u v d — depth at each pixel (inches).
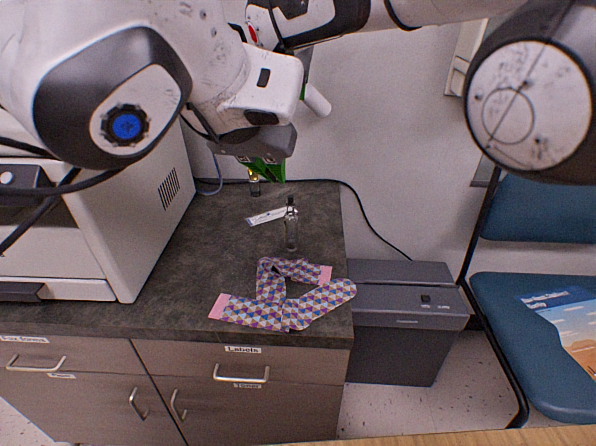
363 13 11.61
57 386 29.29
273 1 15.06
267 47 17.54
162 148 28.00
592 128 5.68
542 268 45.46
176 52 9.10
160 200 27.85
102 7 7.50
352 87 32.36
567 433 20.90
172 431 34.25
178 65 9.07
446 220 41.51
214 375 24.43
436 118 33.72
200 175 39.71
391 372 44.90
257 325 22.43
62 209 21.53
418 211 40.93
